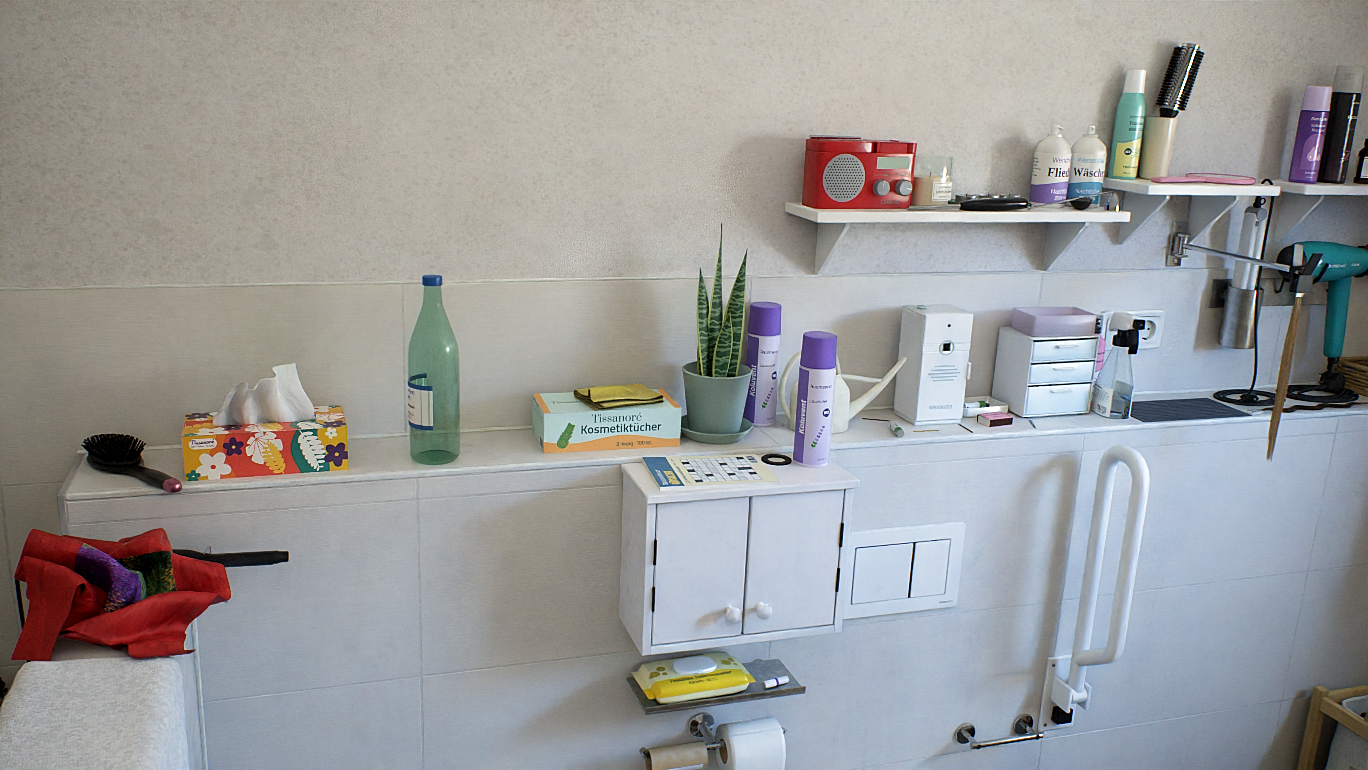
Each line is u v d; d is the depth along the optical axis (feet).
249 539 5.646
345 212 5.994
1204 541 7.570
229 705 5.837
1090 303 7.532
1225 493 7.515
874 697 7.077
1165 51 7.242
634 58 6.240
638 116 6.331
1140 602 7.539
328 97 5.823
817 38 6.525
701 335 6.391
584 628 6.339
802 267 6.871
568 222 6.367
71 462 5.876
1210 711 8.008
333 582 5.834
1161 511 7.388
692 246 6.625
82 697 4.337
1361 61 7.726
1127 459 6.727
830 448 6.516
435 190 6.104
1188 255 7.712
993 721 7.423
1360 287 8.205
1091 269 7.504
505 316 6.365
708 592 5.988
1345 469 7.789
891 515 6.762
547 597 6.221
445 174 6.098
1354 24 7.629
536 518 6.080
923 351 6.790
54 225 5.597
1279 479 7.628
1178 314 7.775
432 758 6.265
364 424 6.283
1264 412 7.534
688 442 6.446
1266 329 8.043
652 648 5.974
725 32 6.355
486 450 6.174
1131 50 7.166
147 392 5.899
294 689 5.920
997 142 7.049
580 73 6.174
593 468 6.104
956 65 6.831
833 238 6.638
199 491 5.513
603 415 6.193
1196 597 7.680
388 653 6.026
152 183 5.680
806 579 6.152
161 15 5.501
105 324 5.754
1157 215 7.551
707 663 6.391
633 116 6.322
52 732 4.123
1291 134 7.708
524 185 6.240
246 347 5.989
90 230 5.651
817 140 6.369
